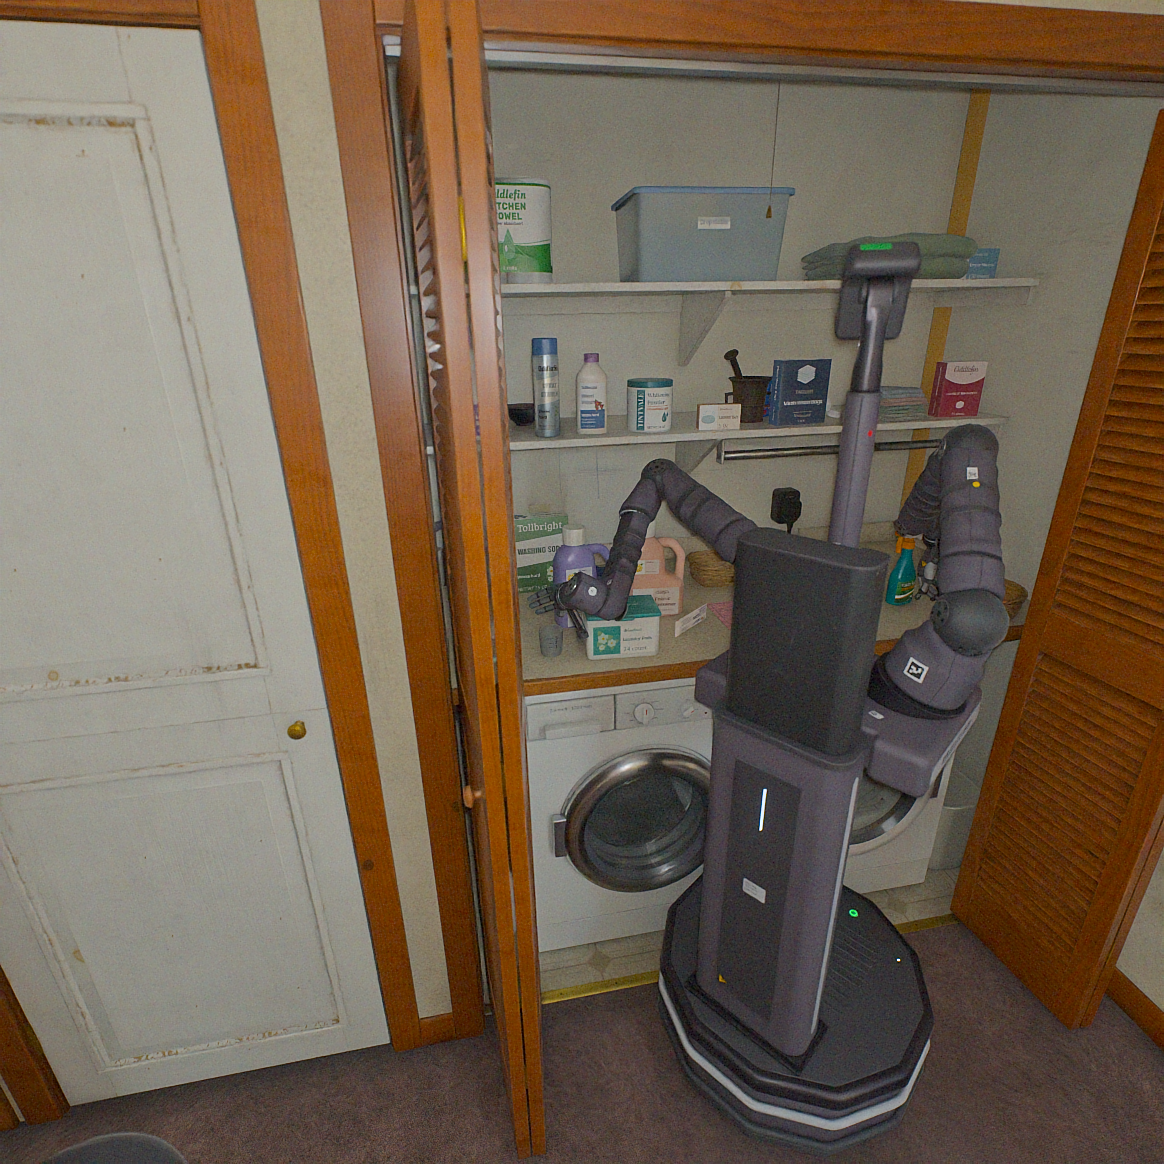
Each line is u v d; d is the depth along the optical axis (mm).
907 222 2000
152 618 1127
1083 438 1395
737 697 1166
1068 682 1511
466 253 740
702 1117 1458
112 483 1038
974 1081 1516
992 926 1788
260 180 914
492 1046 1609
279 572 1138
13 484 1013
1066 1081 1513
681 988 1473
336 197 951
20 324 940
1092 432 1375
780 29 965
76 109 861
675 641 1650
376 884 1399
